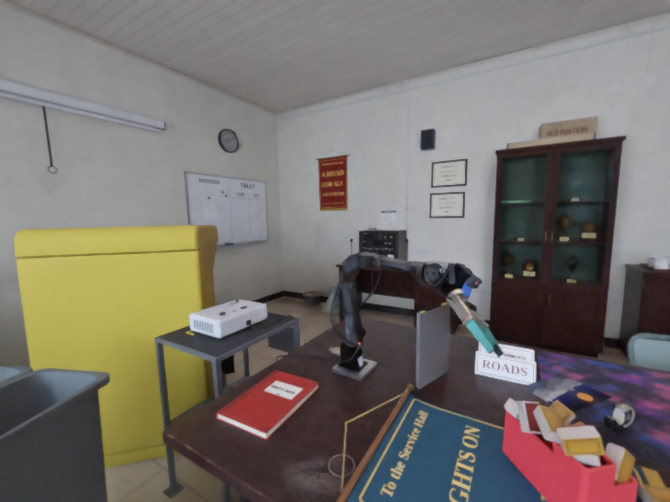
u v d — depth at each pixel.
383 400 0.949
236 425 0.843
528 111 3.041
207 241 1.847
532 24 2.616
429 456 0.724
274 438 0.795
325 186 4.376
